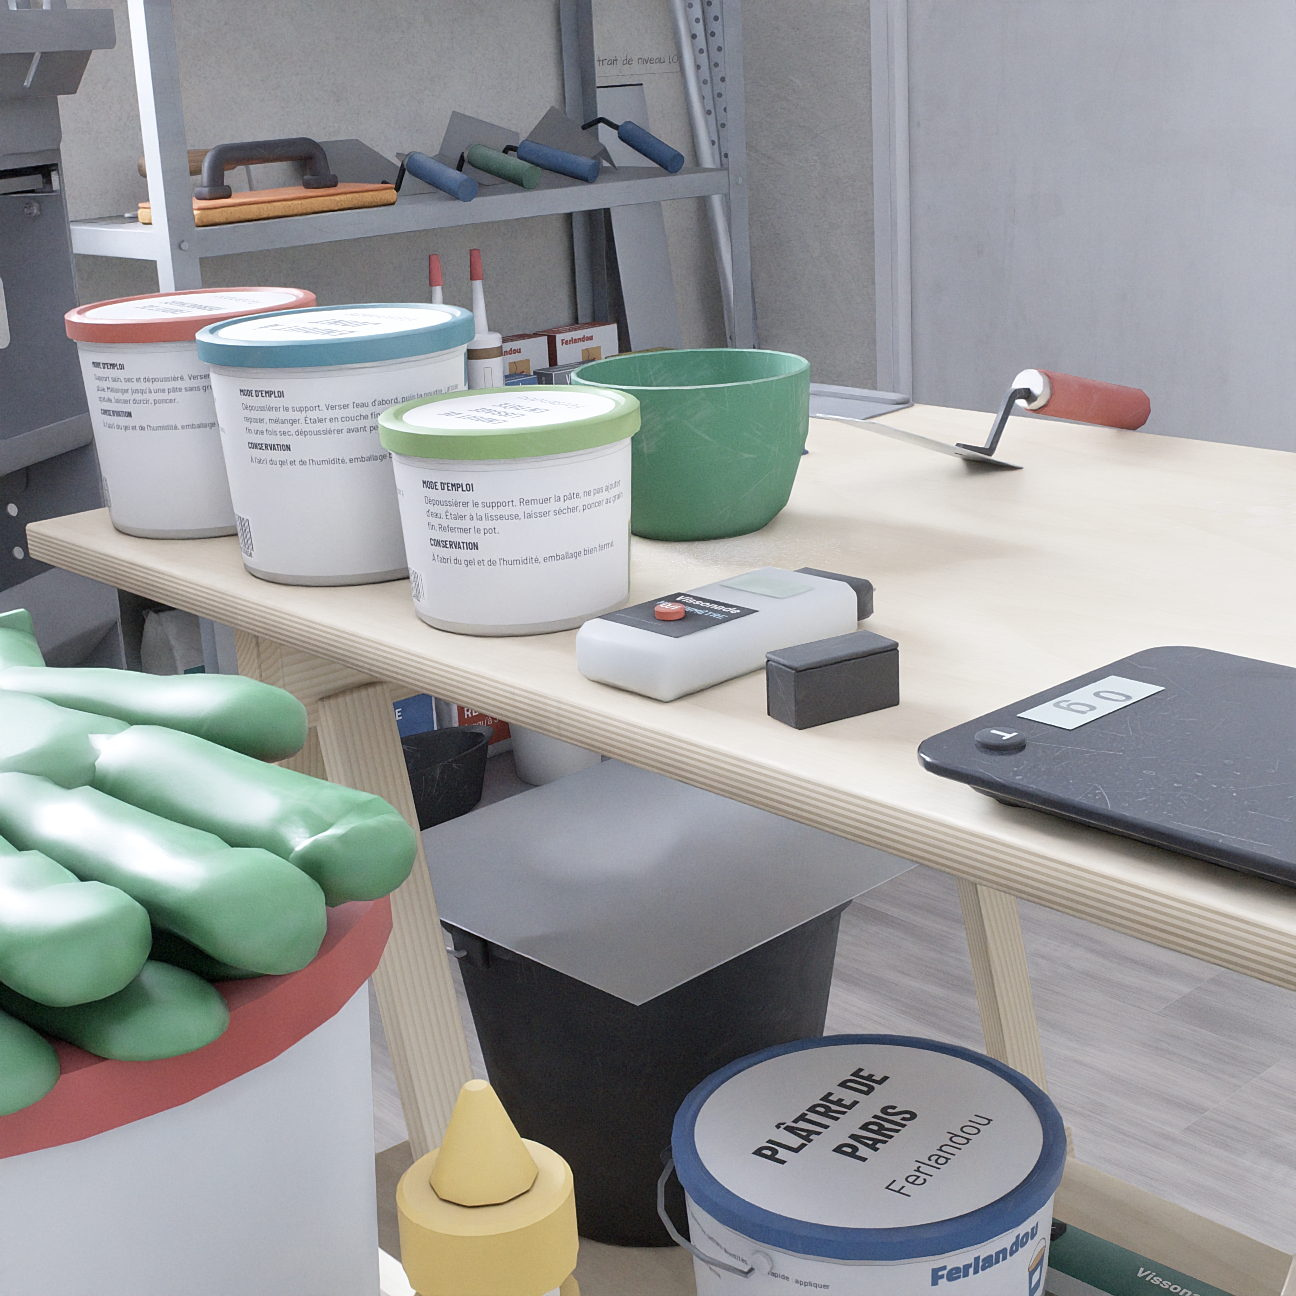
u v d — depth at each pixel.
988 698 0.792
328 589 1.006
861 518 1.096
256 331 1.019
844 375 2.892
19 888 0.282
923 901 2.439
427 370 0.992
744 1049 1.223
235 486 1.020
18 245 1.743
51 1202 0.287
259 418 0.985
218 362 0.985
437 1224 0.265
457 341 1.002
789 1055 1.156
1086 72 2.494
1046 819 0.668
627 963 1.148
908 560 1.004
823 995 1.278
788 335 2.957
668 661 0.797
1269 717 0.701
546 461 0.880
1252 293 2.393
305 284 2.504
